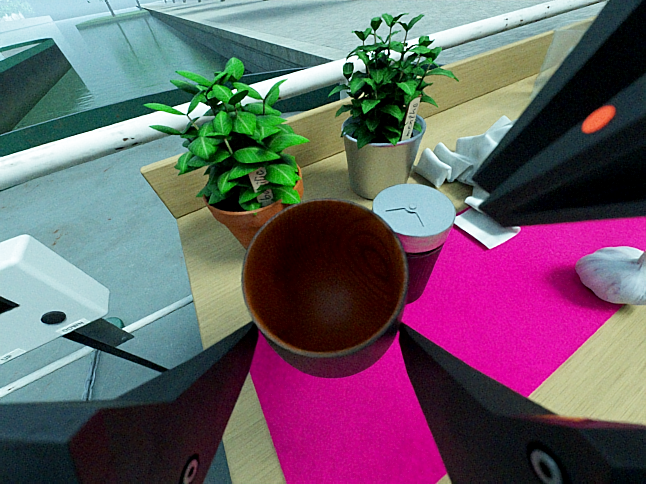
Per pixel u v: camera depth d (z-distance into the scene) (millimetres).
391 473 166
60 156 304
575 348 204
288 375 215
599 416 176
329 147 449
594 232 279
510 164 71
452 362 81
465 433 69
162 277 1387
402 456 171
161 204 1878
